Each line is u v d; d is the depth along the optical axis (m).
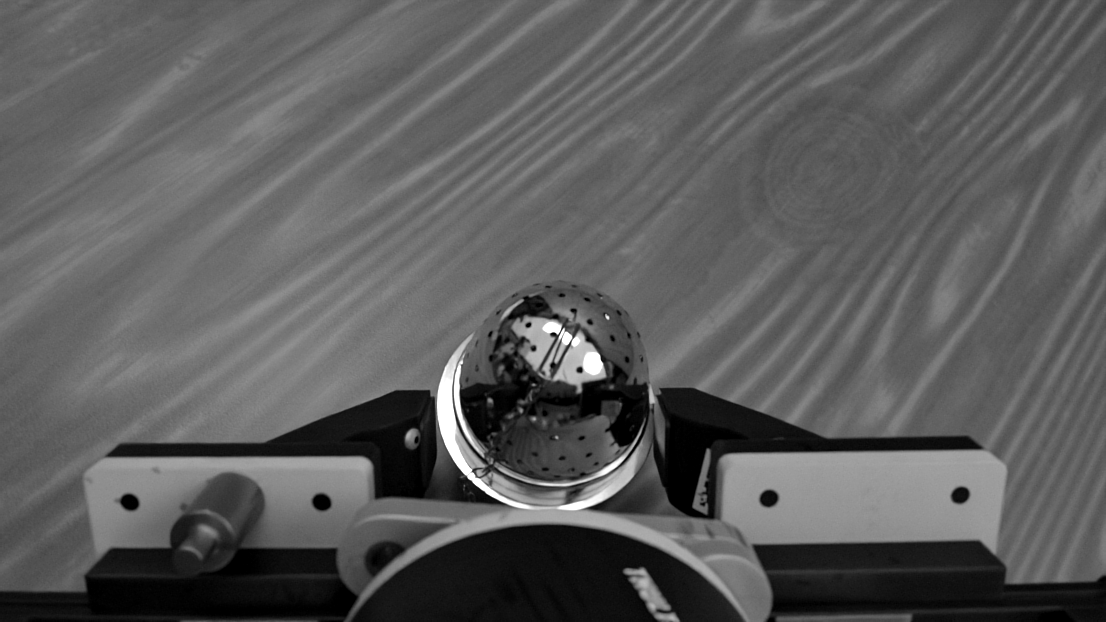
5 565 0.193
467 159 0.271
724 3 0.325
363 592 0.104
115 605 0.120
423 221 0.256
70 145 0.255
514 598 0.083
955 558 0.122
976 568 0.120
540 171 0.272
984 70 0.324
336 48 0.289
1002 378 0.252
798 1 0.331
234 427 0.217
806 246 0.269
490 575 0.088
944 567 0.120
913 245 0.275
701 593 0.093
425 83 0.285
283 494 0.125
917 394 0.246
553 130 0.281
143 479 0.124
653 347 0.244
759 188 0.279
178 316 0.231
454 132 0.276
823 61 0.315
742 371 0.243
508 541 0.094
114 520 0.126
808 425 0.237
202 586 0.120
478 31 0.301
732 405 0.185
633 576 0.089
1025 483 0.235
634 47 0.306
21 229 0.239
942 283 0.268
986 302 0.266
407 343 0.235
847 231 0.274
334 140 0.268
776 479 0.125
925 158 0.295
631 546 0.095
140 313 0.230
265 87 0.276
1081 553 0.227
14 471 0.204
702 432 0.174
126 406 0.216
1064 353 0.260
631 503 0.219
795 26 0.323
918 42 0.327
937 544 0.126
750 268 0.262
